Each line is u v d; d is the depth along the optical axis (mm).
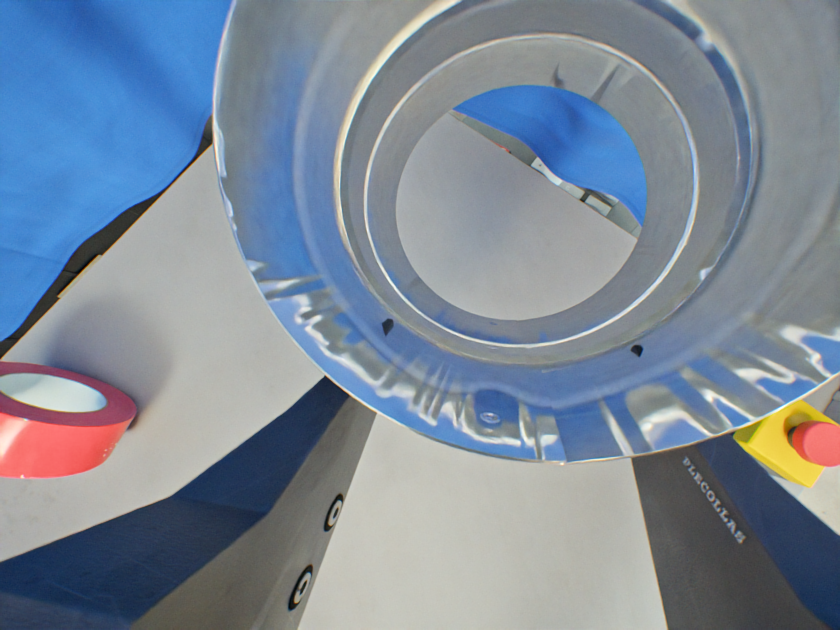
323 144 95
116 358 415
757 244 84
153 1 327
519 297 425
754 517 59
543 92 365
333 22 75
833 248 65
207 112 446
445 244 432
